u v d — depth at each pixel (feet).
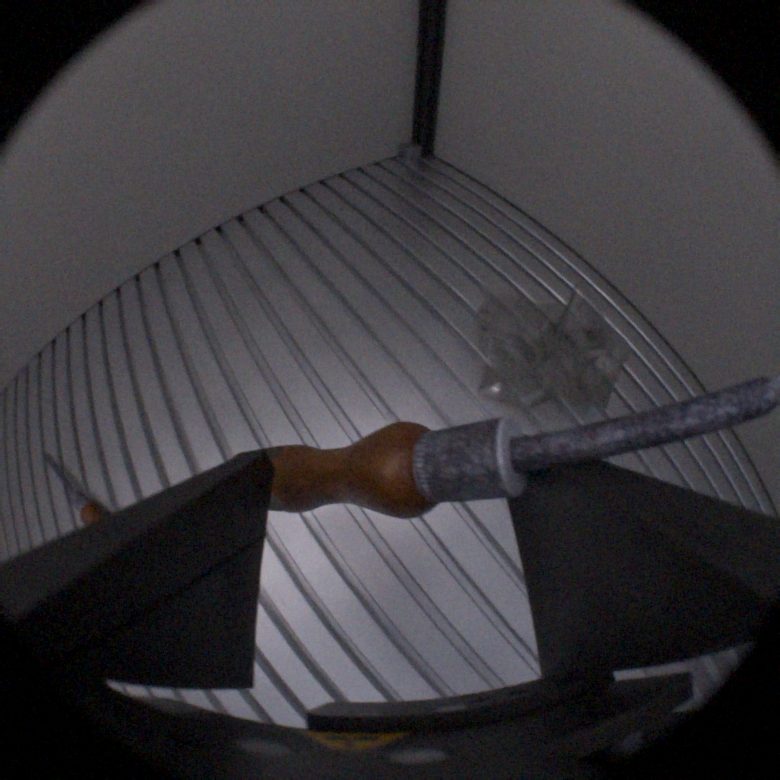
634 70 0.585
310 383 1.052
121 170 0.896
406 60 1.196
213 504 0.221
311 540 0.841
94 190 0.867
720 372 0.951
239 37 0.740
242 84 0.935
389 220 1.420
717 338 0.911
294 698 0.650
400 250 1.326
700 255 0.829
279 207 1.484
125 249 1.173
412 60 1.209
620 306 1.233
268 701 0.612
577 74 0.778
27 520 0.755
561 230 1.372
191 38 0.632
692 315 0.984
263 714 0.605
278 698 0.620
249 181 1.353
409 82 1.326
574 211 1.246
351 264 1.297
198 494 0.205
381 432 0.298
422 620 0.745
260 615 0.736
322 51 0.977
